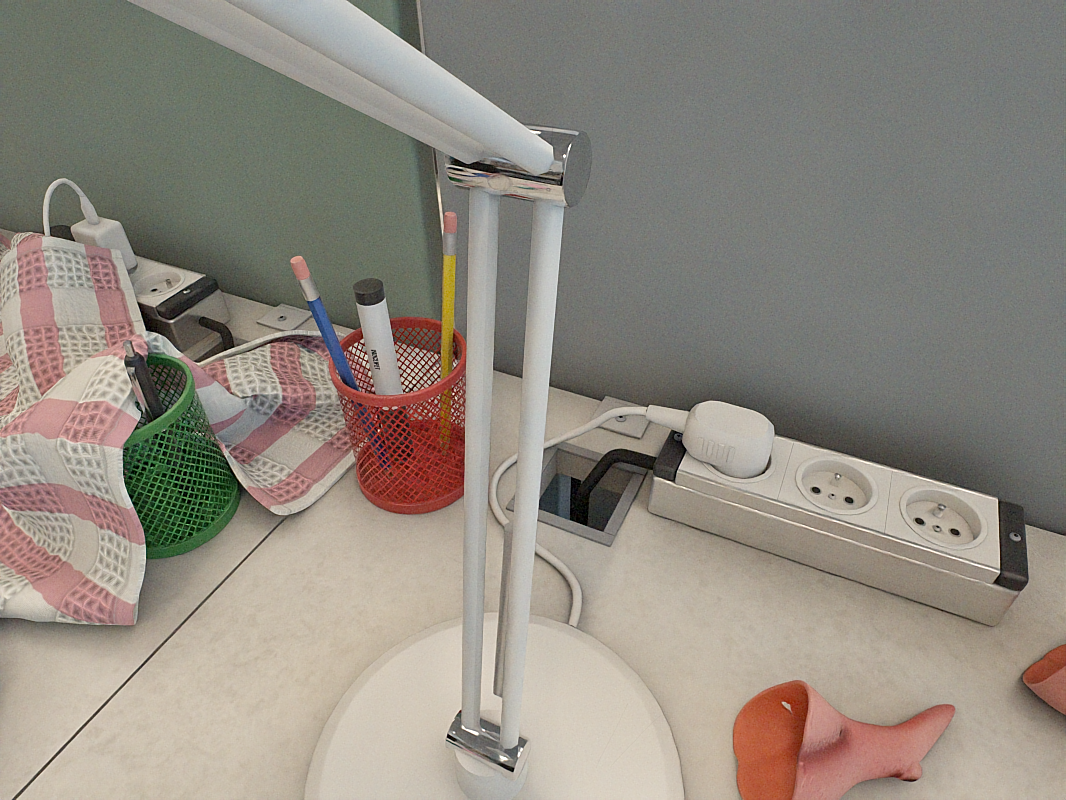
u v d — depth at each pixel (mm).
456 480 437
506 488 454
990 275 350
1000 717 326
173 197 614
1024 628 364
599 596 388
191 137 557
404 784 292
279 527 431
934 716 314
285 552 416
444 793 288
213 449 459
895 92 321
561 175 153
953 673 346
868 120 333
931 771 309
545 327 179
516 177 158
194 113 539
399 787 291
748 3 327
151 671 355
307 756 321
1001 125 309
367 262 552
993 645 357
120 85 558
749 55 340
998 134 311
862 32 312
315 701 342
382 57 94
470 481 214
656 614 378
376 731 311
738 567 401
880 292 382
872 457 448
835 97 334
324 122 487
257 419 500
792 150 358
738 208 390
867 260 375
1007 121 307
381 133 470
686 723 331
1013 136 309
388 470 447
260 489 438
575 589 383
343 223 538
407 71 99
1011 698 334
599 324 485
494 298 185
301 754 322
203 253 644
